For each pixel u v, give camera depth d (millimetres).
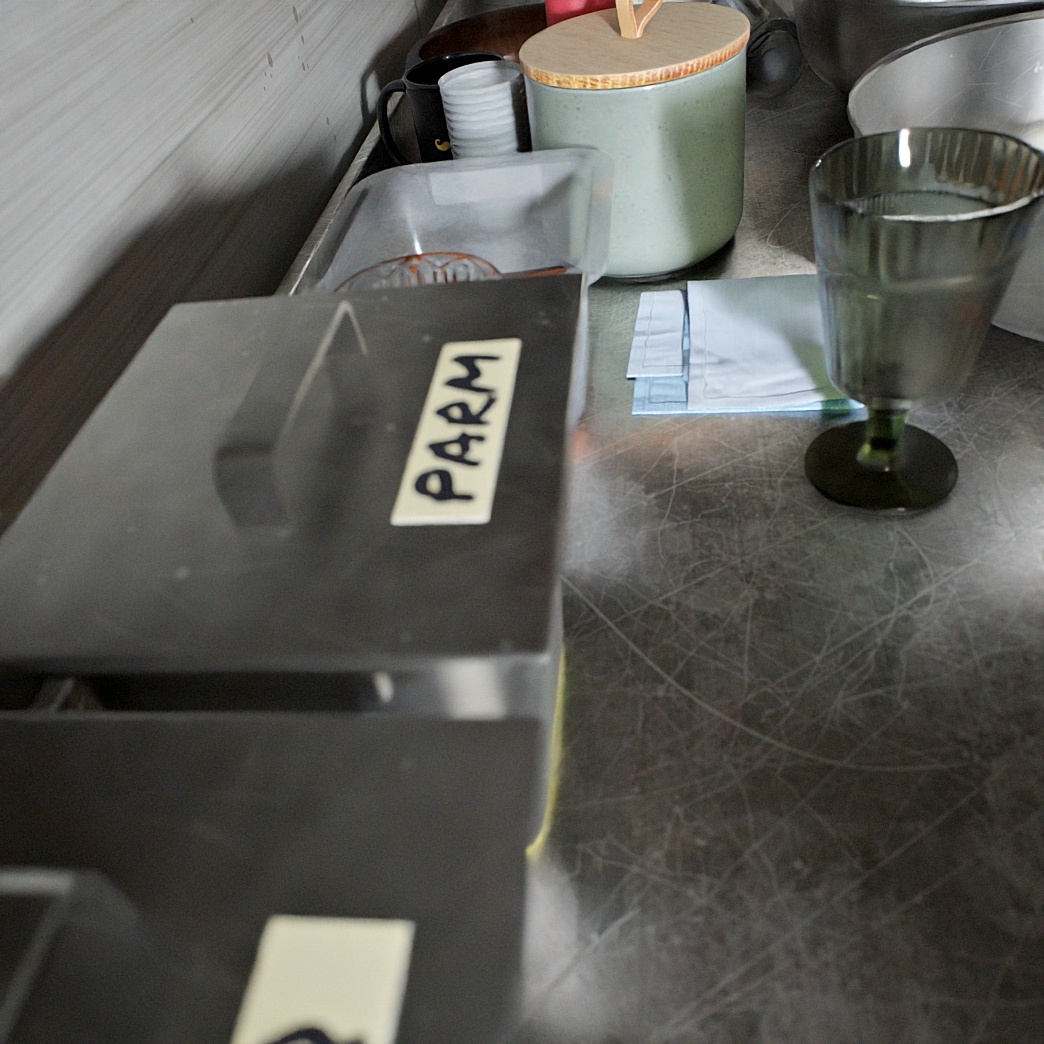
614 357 557
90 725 201
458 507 237
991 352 507
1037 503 419
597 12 626
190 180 538
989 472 438
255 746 191
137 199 484
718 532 434
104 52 459
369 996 150
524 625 205
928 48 574
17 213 394
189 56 542
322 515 243
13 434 387
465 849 167
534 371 280
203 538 243
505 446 254
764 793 333
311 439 270
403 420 270
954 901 296
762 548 422
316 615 216
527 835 168
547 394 270
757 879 310
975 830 312
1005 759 329
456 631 206
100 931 165
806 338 525
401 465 254
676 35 563
